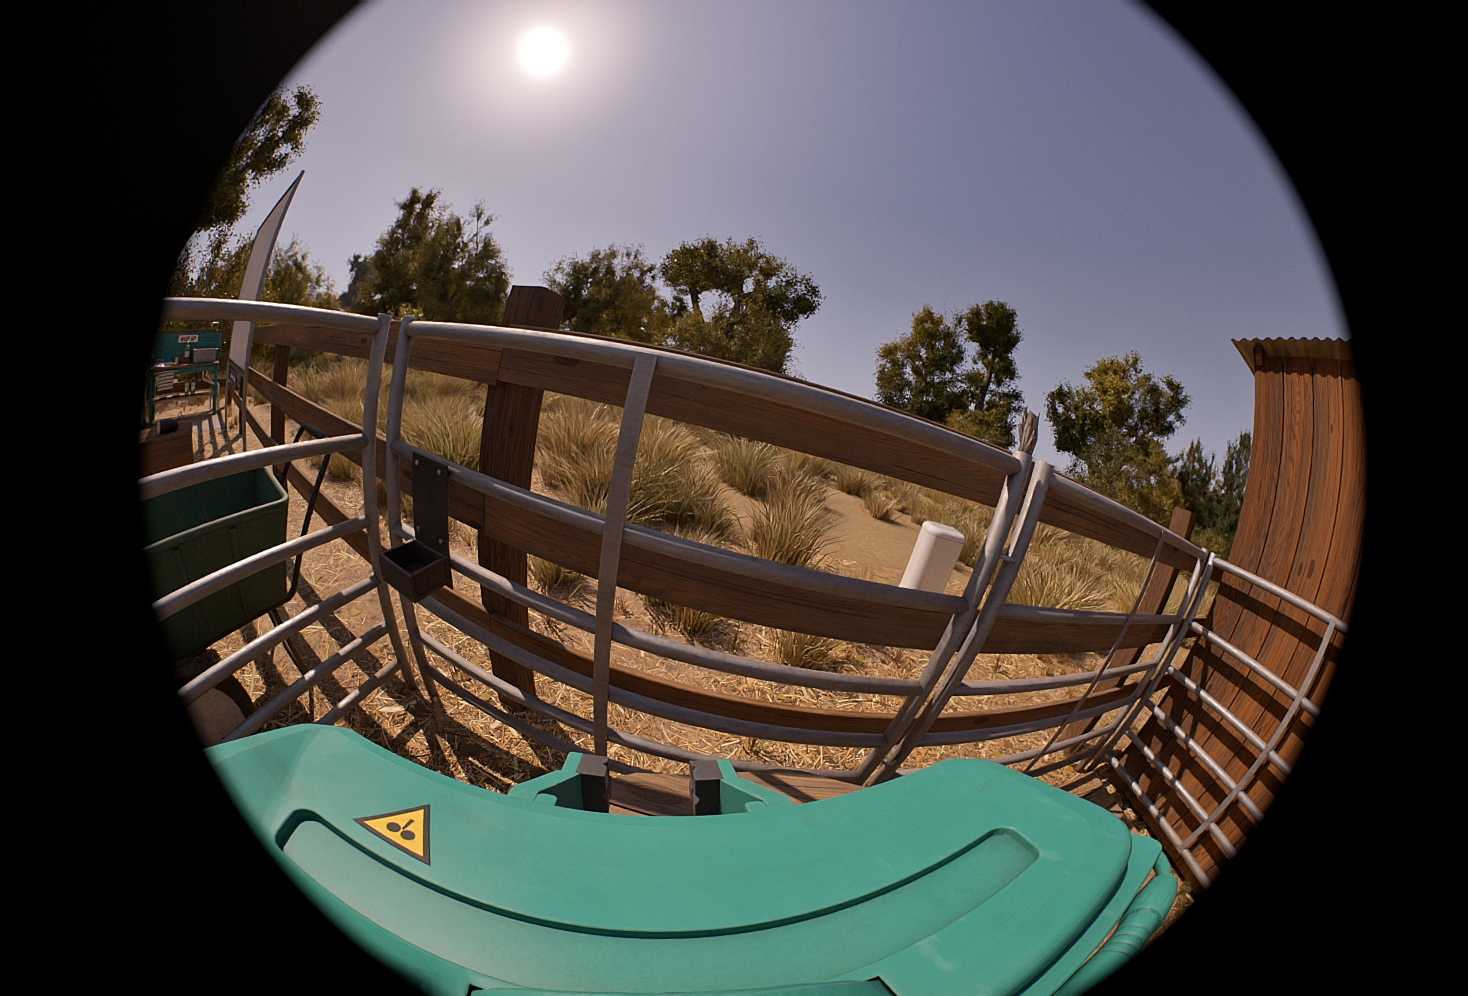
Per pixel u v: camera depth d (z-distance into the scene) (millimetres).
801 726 774
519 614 830
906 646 723
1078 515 661
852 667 1634
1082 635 728
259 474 328
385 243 9801
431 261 10366
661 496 3024
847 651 1720
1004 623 714
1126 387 14860
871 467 654
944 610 570
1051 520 664
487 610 753
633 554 697
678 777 371
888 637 719
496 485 551
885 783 68
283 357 682
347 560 947
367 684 466
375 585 558
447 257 11290
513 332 502
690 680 1312
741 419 645
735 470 5313
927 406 19889
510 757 658
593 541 695
